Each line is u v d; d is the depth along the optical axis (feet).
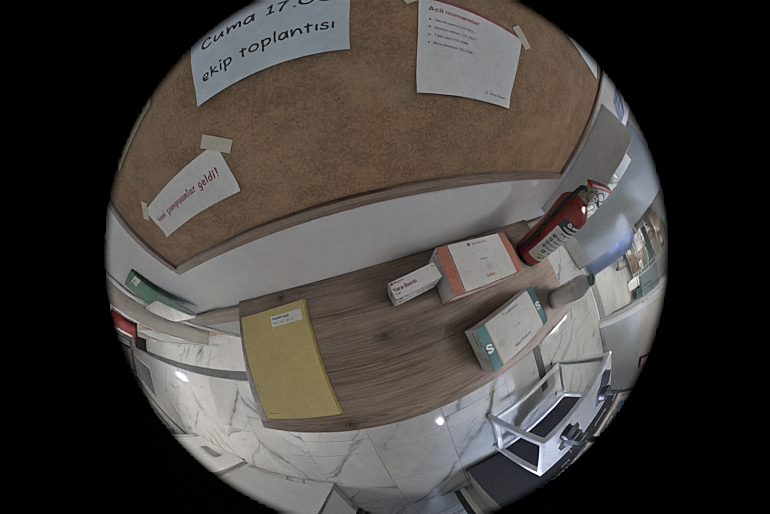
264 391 0.946
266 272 1.125
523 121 0.561
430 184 0.830
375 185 0.773
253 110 0.304
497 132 0.628
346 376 1.116
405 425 2.841
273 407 0.878
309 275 1.376
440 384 1.071
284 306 1.353
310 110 0.395
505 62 0.277
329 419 0.911
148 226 0.262
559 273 4.627
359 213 0.947
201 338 3.155
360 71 0.328
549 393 2.549
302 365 1.116
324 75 0.308
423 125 0.558
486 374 1.070
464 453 2.111
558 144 0.712
